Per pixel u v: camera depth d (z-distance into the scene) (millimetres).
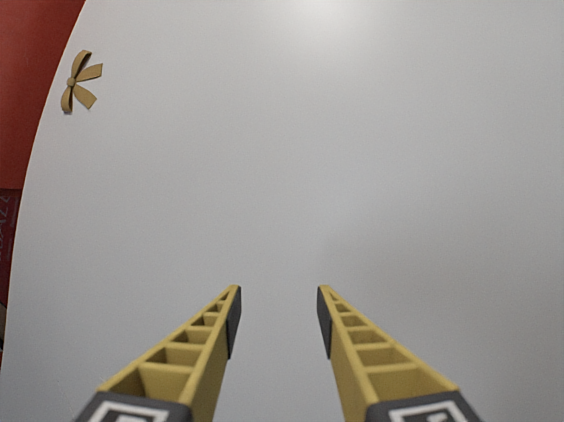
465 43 288
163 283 378
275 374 343
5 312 1568
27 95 469
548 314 266
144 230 384
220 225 358
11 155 480
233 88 354
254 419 350
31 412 468
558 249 264
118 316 398
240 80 352
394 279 312
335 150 326
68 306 426
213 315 111
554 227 266
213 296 361
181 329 98
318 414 330
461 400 57
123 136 394
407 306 308
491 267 286
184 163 369
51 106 437
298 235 336
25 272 457
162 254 378
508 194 281
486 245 287
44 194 438
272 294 343
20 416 478
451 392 60
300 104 335
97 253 406
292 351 338
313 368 332
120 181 394
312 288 333
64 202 424
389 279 313
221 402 361
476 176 290
